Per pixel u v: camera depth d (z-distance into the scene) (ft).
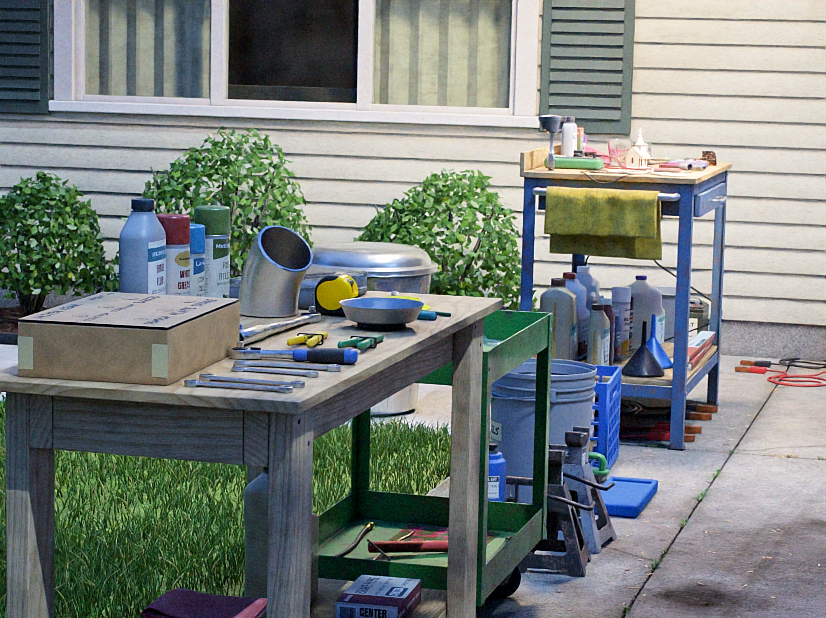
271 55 41.368
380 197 28.890
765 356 27.718
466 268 27.003
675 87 27.571
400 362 11.750
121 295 10.812
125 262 11.039
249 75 41.548
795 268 27.431
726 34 27.302
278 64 41.351
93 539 16.970
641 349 21.710
